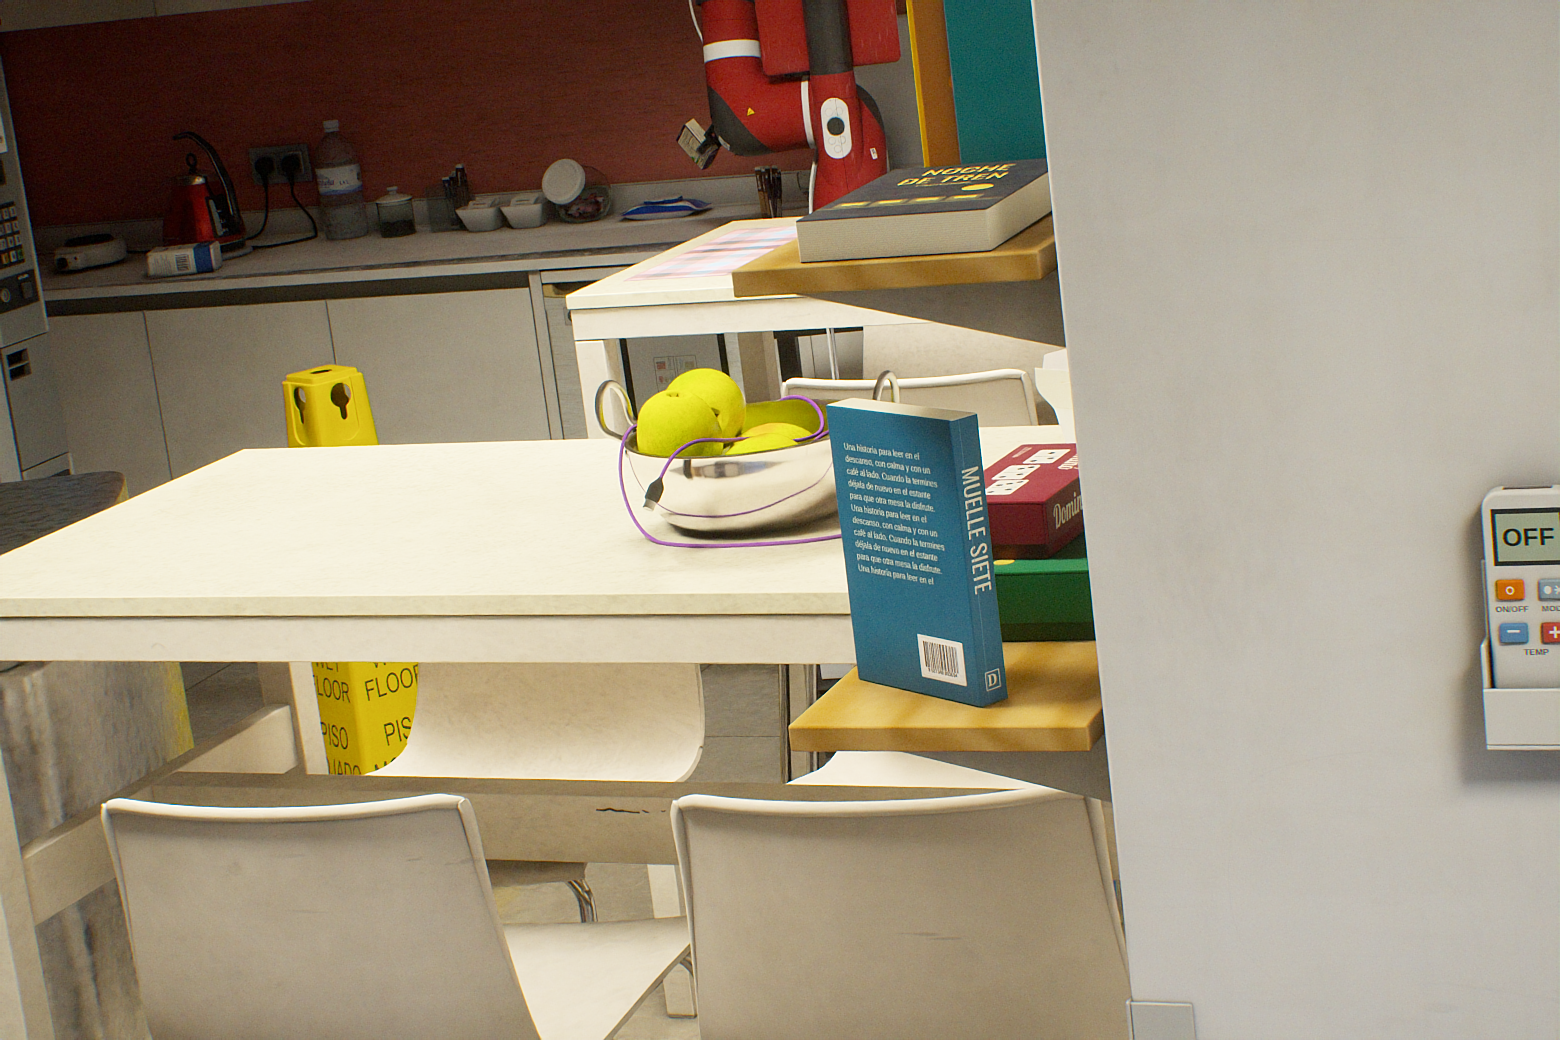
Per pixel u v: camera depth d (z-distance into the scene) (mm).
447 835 2642
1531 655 1817
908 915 2512
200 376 6955
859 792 3103
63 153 7642
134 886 2760
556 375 6626
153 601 2996
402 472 3422
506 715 3758
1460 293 1799
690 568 2845
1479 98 1767
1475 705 1859
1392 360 1823
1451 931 1901
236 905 2708
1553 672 1815
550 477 3303
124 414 7053
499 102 7189
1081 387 1895
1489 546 1809
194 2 7031
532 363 6652
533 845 3242
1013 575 2149
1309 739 1901
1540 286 1782
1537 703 1815
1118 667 1934
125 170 7591
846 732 2023
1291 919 1936
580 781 3248
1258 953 1950
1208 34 1812
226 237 7151
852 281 1941
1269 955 1947
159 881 2738
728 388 3007
